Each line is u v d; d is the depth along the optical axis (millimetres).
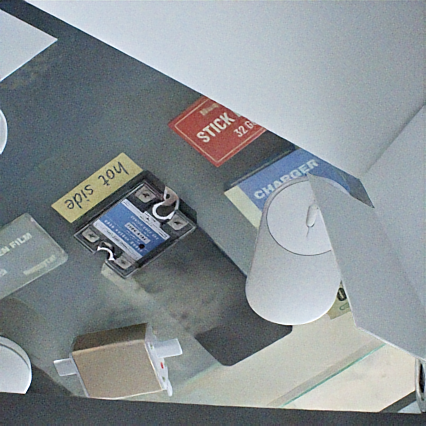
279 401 1751
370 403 1751
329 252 590
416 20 544
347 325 1688
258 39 550
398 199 502
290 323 611
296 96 563
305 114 567
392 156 557
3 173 973
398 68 555
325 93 562
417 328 361
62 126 954
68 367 626
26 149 963
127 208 576
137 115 949
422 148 519
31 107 946
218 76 558
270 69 557
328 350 836
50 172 973
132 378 614
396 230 477
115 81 936
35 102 944
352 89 561
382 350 1708
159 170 971
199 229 786
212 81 560
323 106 565
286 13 544
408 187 500
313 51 552
